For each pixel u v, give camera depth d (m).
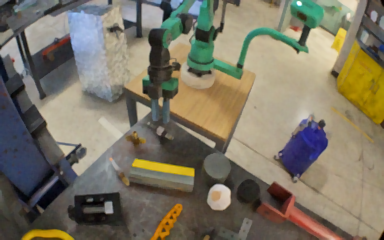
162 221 0.367
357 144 1.821
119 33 1.501
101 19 1.224
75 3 3.946
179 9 0.455
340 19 4.429
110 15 1.295
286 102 2.118
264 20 3.999
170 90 0.424
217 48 2.700
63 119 1.612
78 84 1.939
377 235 1.002
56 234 0.292
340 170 1.554
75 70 2.096
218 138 0.675
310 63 2.952
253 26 3.564
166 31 0.374
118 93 1.841
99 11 1.262
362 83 2.097
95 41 1.384
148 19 3.186
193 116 0.705
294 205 0.413
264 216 0.392
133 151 0.474
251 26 3.542
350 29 2.197
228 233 0.363
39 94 1.699
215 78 0.864
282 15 2.936
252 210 0.404
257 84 2.258
